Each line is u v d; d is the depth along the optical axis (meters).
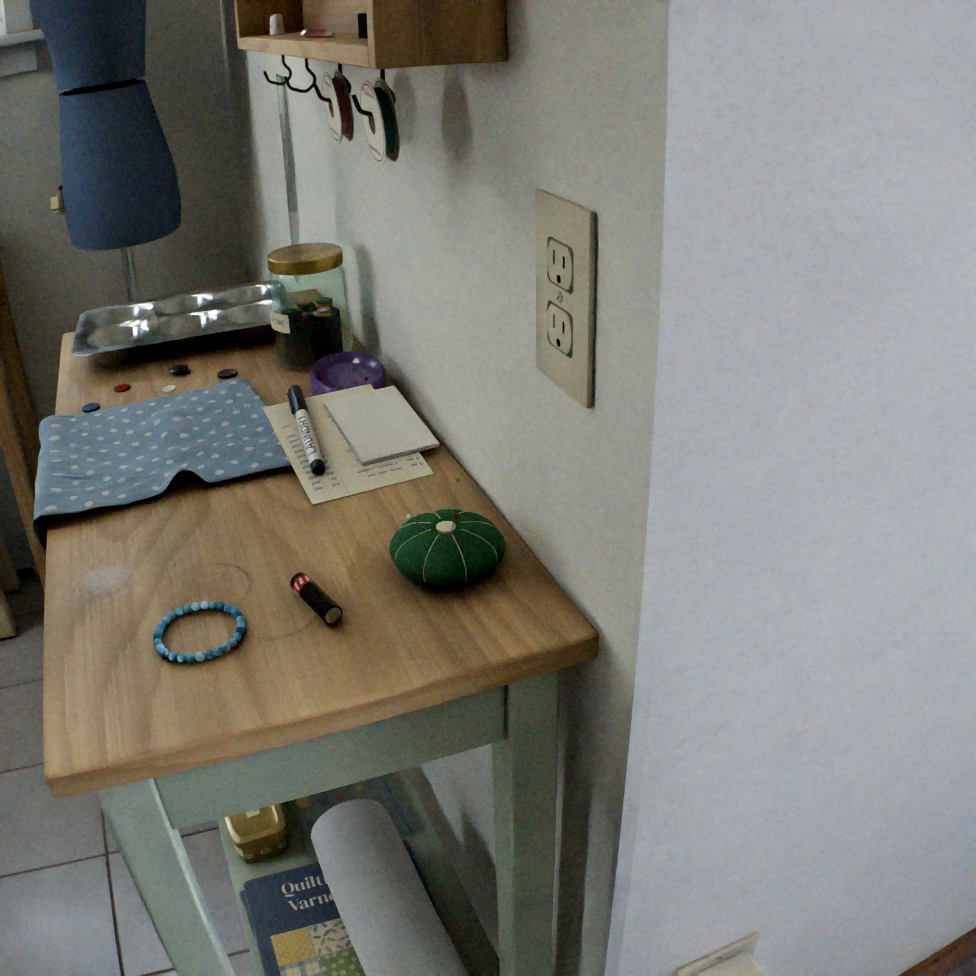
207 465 0.777
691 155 0.415
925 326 0.525
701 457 0.498
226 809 0.566
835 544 0.578
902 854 0.854
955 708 0.753
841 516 0.568
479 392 0.716
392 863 0.955
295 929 0.972
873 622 0.635
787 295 0.473
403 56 0.515
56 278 1.861
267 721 0.517
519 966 0.770
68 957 1.176
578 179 0.494
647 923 0.705
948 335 0.537
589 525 0.576
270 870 1.090
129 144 1.461
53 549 0.678
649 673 0.560
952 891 0.979
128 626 0.594
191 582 0.640
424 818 1.170
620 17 0.415
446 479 0.764
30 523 1.743
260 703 0.530
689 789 0.635
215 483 0.766
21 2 1.566
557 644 0.576
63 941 1.200
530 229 0.566
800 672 0.625
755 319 0.471
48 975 1.144
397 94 0.758
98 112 1.428
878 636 0.646
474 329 0.698
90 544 0.684
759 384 0.492
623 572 0.544
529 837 0.685
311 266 0.923
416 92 0.711
